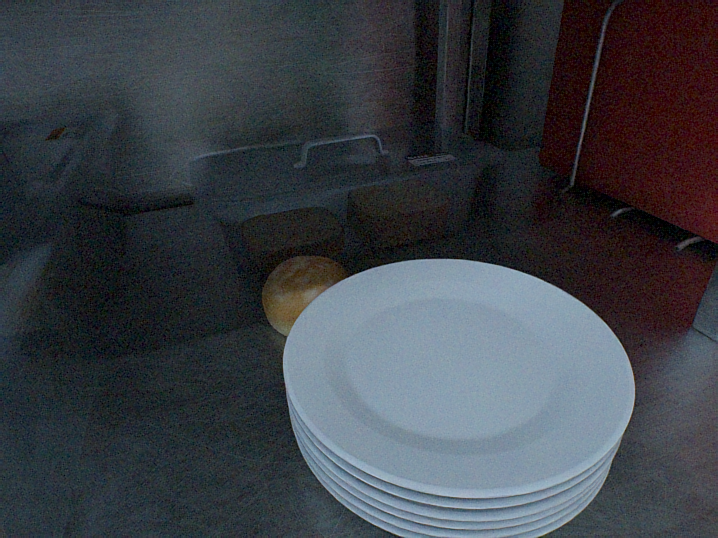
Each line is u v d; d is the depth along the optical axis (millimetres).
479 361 289
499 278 353
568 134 638
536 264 481
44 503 274
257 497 271
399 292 354
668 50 481
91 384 359
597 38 560
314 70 671
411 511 214
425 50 711
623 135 554
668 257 481
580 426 232
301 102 687
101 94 598
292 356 285
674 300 416
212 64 623
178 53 604
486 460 220
